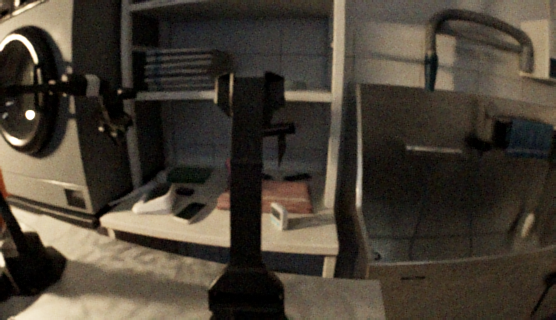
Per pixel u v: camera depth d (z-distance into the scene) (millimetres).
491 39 893
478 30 989
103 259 591
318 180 1156
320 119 1190
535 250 557
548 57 772
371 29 1059
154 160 1216
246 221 352
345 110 1167
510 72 1015
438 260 596
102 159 848
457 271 593
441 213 1225
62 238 641
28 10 621
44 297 421
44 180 796
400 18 1030
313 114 1187
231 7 890
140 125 1083
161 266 599
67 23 626
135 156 955
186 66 867
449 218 1228
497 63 1016
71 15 618
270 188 1020
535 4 884
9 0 609
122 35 830
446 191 1191
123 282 527
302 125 1205
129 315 441
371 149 1177
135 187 989
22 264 424
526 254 561
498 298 611
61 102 698
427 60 957
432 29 915
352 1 1035
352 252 830
